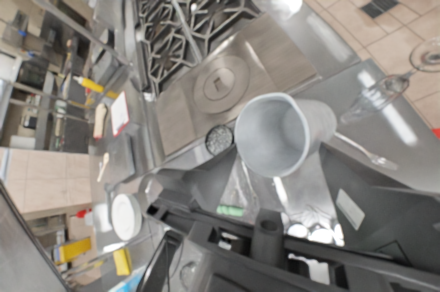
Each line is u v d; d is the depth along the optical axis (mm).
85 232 3180
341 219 66
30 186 1215
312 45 362
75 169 1665
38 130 1655
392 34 804
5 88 641
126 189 746
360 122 288
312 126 78
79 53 2796
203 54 636
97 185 967
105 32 1025
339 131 309
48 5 483
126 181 754
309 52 365
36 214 1358
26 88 727
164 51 766
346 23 955
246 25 474
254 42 438
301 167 344
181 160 555
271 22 413
